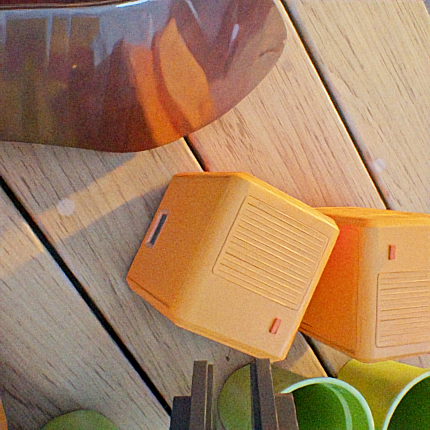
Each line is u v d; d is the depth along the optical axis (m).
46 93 0.288
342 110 0.445
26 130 0.296
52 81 0.285
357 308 0.332
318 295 0.370
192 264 0.289
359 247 0.328
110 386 0.390
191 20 0.308
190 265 0.290
